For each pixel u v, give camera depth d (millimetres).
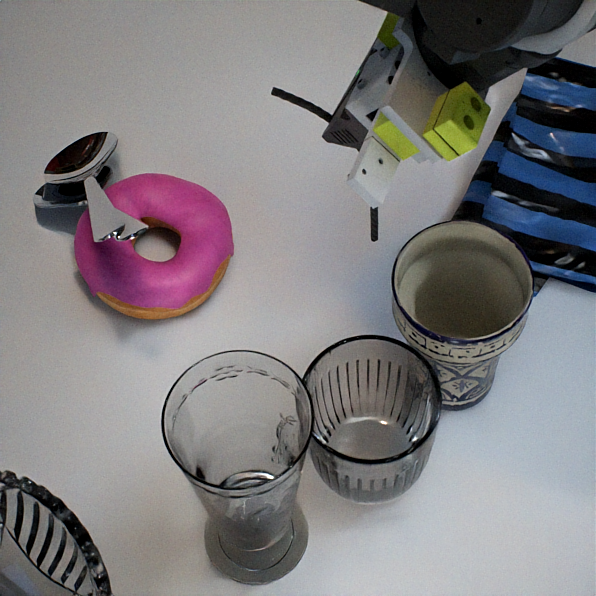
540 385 948
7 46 1094
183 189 985
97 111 1063
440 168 1031
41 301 990
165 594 890
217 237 968
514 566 892
